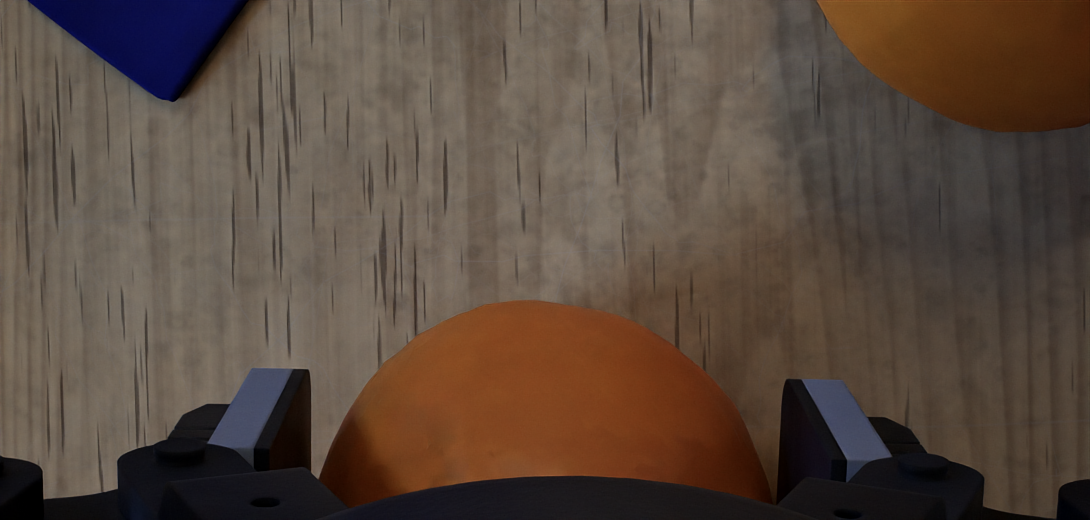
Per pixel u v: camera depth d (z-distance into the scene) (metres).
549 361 0.214
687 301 0.250
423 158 0.253
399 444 0.212
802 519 0.098
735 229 0.248
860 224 0.246
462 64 0.252
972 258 0.244
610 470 0.205
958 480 0.183
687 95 0.248
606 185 0.250
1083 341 0.243
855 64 0.245
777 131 0.247
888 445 0.211
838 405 0.213
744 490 0.218
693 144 0.248
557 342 0.217
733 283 0.249
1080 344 0.243
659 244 0.250
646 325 0.251
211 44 0.254
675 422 0.212
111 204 0.260
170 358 0.260
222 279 0.258
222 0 0.253
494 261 0.253
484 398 0.210
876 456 0.193
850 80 0.245
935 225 0.245
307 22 0.254
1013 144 0.243
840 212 0.246
